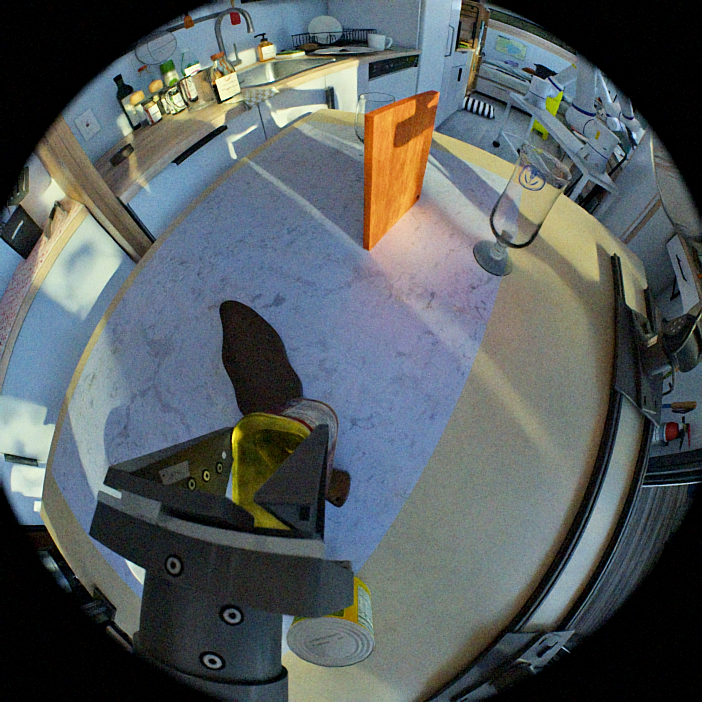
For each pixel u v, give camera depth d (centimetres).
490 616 19.5
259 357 29.7
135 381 31.5
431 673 15.9
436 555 24.0
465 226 38.6
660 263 65.8
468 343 32.1
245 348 30.0
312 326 33.3
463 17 104.5
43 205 33.9
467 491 26.5
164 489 6.7
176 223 41.9
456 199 40.8
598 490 22.6
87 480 25.8
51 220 33.4
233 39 48.8
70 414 29.5
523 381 30.4
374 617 21.2
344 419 29.6
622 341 28.9
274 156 47.0
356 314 33.7
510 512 25.1
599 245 39.0
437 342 32.2
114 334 34.2
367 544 24.8
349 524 25.7
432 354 31.8
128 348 33.3
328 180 42.8
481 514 25.4
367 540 25.0
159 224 45.0
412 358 31.7
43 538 30.1
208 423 29.6
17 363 27.8
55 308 37.5
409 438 28.7
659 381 25.9
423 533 25.1
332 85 59.4
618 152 82.2
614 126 66.6
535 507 24.9
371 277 35.4
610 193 90.5
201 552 5.5
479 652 16.7
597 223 41.6
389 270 35.7
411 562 23.9
